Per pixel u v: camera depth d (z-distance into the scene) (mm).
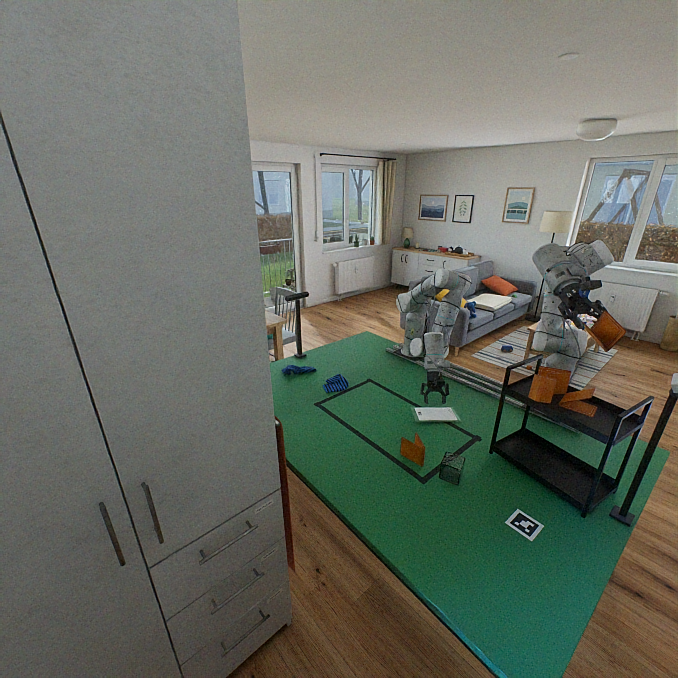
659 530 2067
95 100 642
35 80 586
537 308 5339
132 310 784
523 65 1845
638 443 1593
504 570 1064
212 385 973
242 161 850
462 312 3926
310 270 5816
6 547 755
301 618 1648
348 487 1362
